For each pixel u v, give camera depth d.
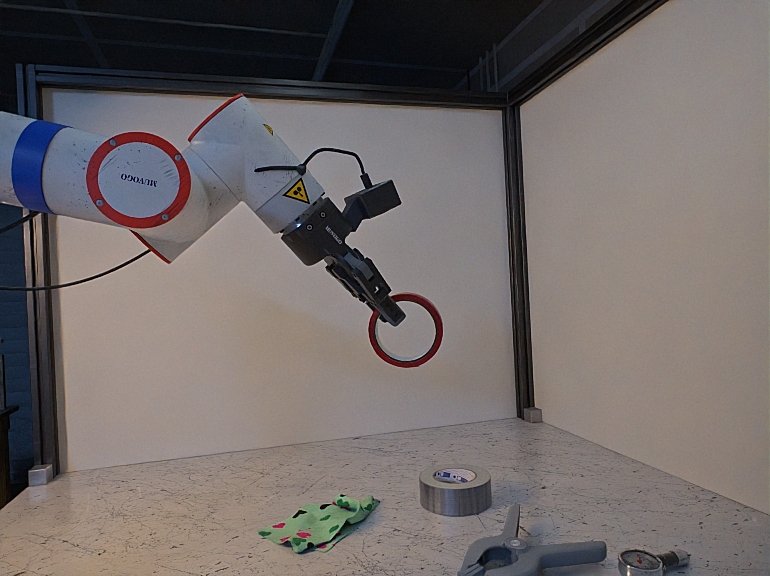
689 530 0.810
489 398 1.542
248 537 0.860
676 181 0.998
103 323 1.275
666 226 1.026
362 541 0.826
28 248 1.200
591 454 1.192
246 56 3.279
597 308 1.241
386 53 3.332
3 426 2.017
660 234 1.042
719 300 0.919
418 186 1.495
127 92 1.297
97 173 0.417
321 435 1.410
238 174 0.551
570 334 1.350
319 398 1.410
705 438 0.961
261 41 3.098
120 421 1.281
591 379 1.275
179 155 0.430
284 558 0.785
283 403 1.385
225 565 0.772
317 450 1.327
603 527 0.834
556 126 1.367
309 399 1.403
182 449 1.318
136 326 1.294
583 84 1.252
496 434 1.392
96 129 1.278
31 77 1.208
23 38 2.931
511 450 1.250
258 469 1.201
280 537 0.851
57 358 1.248
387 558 0.770
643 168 1.078
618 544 0.778
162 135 1.317
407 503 0.966
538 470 1.106
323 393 1.414
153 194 0.426
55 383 1.243
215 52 3.207
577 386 1.331
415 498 0.988
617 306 1.173
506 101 1.528
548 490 0.995
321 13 2.823
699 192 0.949
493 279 1.552
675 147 0.996
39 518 0.980
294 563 0.768
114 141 0.420
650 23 1.042
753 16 0.834
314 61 3.395
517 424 1.483
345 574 0.731
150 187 0.425
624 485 1.001
